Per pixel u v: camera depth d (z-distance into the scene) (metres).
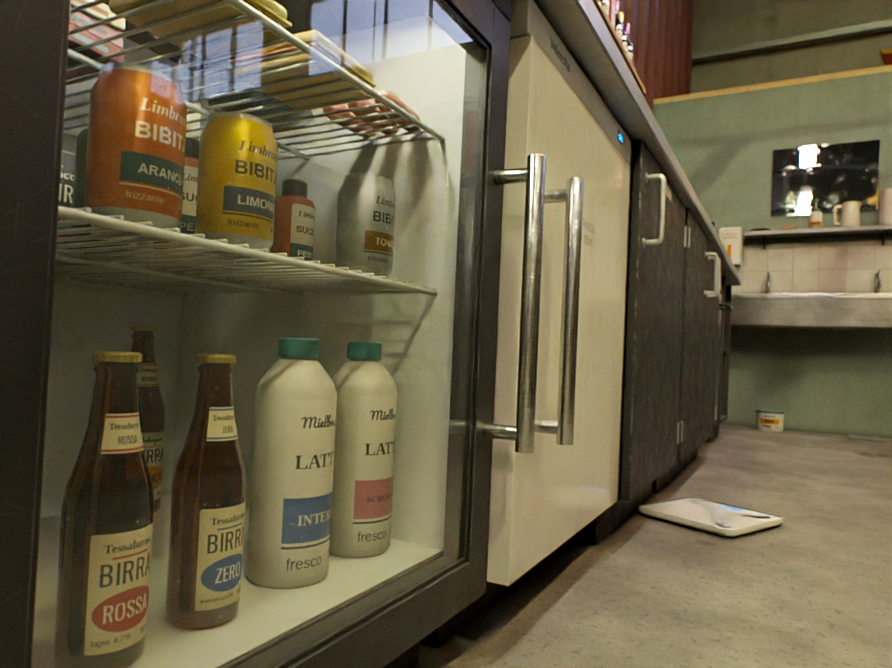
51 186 0.307
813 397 4.144
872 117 4.050
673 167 1.533
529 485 0.850
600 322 1.151
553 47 0.893
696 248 2.079
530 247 0.725
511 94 0.820
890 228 3.866
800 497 1.971
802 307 3.842
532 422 0.722
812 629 0.967
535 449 0.867
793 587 1.150
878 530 1.600
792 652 0.885
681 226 1.823
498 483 0.807
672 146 4.626
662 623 0.963
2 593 0.293
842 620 1.007
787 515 1.719
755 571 1.231
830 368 4.105
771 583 1.166
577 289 0.810
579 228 0.812
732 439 3.483
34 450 0.304
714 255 2.280
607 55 0.985
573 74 0.977
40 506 0.311
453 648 0.850
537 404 0.868
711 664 0.838
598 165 1.108
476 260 0.735
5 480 0.293
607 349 1.203
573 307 0.808
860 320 3.706
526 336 0.723
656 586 1.123
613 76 1.053
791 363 4.211
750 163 4.376
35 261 0.302
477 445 0.737
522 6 0.815
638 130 1.292
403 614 0.605
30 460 0.302
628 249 1.344
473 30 0.706
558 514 0.966
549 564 1.216
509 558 0.797
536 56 0.826
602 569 1.201
